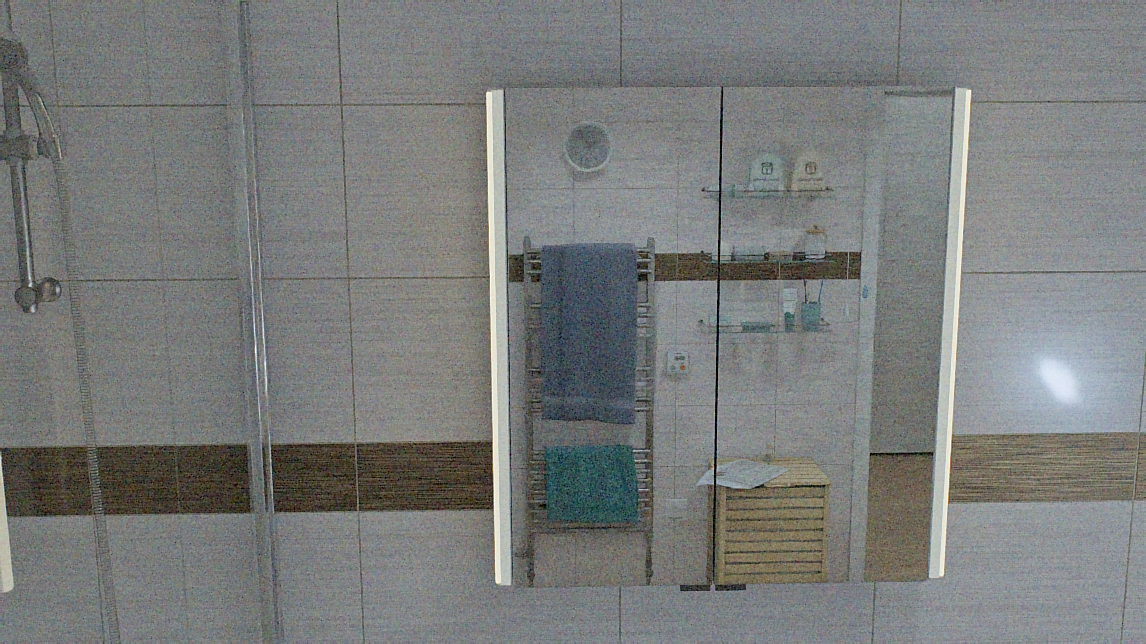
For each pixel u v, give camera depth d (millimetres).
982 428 1665
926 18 1558
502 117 1462
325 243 1588
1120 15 1564
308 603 1684
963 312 1633
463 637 1700
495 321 1509
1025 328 1640
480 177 1578
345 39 1540
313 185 1574
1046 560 1706
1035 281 1628
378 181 1575
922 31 1561
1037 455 1676
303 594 1681
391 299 1605
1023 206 1608
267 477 1626
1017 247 1618
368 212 1583
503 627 1699
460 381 1630
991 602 1716
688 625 1707
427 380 1628
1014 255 1620
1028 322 1639
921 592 1709
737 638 1714
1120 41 1571
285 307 1603
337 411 1633
